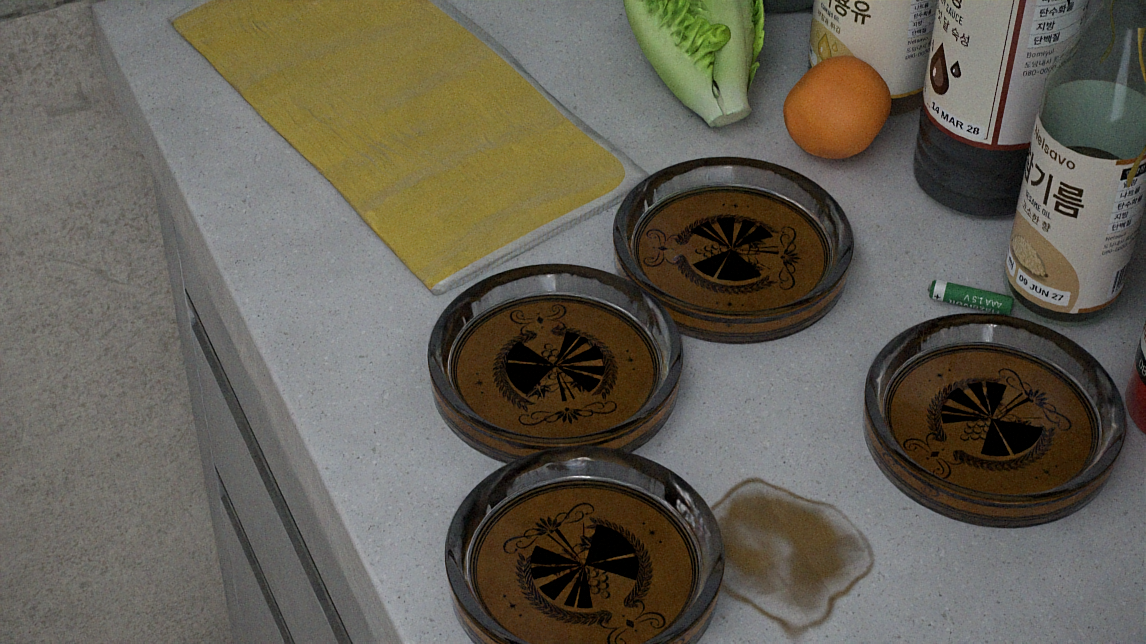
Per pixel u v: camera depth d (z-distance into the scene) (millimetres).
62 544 1566
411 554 952
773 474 990
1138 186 998
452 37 1223
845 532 964
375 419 1012
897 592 939
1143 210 1021
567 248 1102
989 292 1066
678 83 1160
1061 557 955
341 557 998
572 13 1252
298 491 1185
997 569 950
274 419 1062
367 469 989
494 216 1111
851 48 1150
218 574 1667
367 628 1106
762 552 955
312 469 1000
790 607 933
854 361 1044
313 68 1202
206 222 1113
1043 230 1024
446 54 1212
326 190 1133
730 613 930
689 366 1040
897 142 1168
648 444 1002
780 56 1223
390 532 961
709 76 1152
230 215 1118
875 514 972
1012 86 1053
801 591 939
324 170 1140
